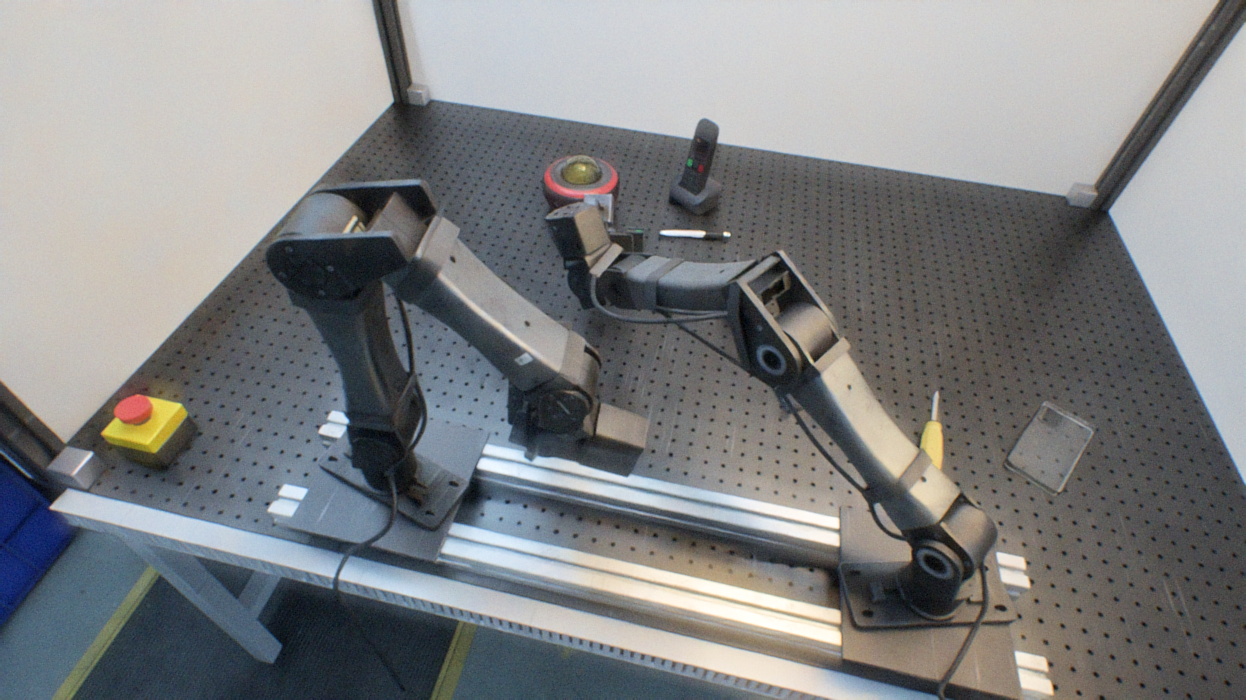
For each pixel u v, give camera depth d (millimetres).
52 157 807
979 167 1425
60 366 869
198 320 1064
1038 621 792
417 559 809
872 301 1169
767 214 1333
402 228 533
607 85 1473
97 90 847
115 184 898
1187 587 830
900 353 1085
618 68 1439
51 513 1556
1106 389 1051
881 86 1347
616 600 770
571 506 868
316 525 784
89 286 888
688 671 765
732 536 840
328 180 1345
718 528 838
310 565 801
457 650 1482
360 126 1457
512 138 1488
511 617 770
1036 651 768
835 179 1433
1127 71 1233
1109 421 1007
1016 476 931
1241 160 1060
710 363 1051
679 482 900
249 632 1320
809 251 1258
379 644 1479
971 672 704
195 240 1055
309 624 1503
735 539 844
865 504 890
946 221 1345
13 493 1455
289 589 1554
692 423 969
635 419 703
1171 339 1137
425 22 1458
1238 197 1051
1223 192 1085
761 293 705
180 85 971
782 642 751
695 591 758
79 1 804
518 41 1443
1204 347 1062
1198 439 991
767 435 960
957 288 1203
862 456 676
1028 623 790
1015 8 1198
